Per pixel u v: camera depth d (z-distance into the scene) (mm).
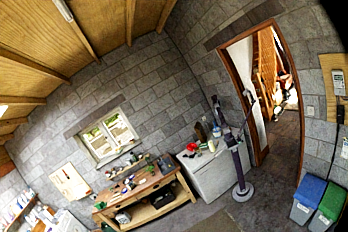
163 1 1217
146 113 2244
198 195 2089
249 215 1133
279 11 324
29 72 1093
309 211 313
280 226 645
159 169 1875
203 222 1522
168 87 2218
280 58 3142
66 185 2257
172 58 2147
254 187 1442
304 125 623
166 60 2143
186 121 2342
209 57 1568
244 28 781
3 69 701
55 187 2259
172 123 2319
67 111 2088
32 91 1485
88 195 2358
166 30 2017
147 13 1396
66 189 2269
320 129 403
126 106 2191
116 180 2367
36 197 2217
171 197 2006
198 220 1613
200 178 1637
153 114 2258
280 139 1693
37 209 2012
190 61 2058
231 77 1441
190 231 1500
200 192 1775
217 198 1772
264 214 970
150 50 2086
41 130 2070
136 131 2271
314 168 502
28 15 469
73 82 2026
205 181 1657
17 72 918
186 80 2232
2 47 504
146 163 2377
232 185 1753
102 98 2127
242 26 784
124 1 969
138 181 2021
